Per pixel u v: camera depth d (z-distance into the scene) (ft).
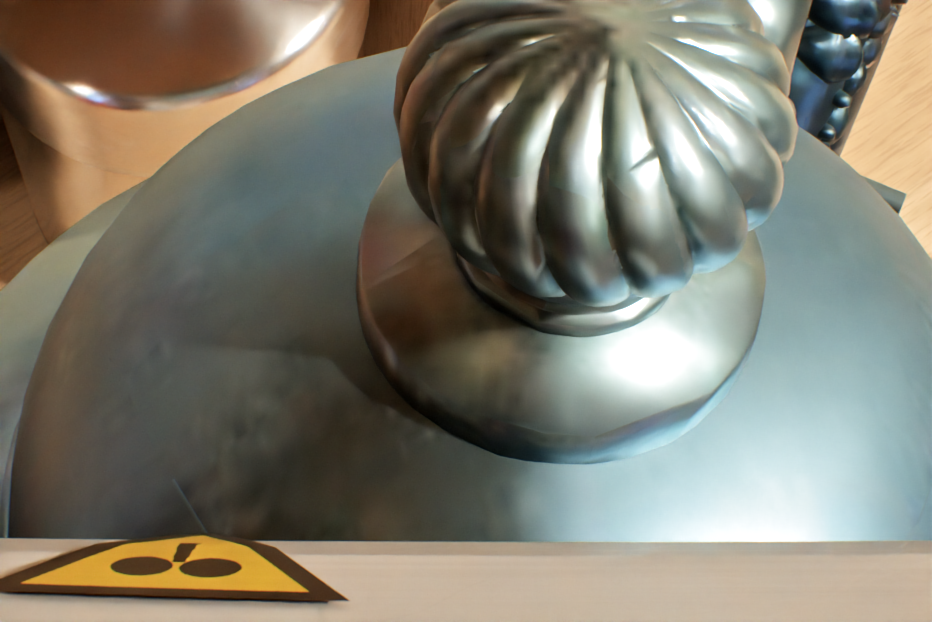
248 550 0.265
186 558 0.261
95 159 1.245
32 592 0.252
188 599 0.251
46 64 1.172
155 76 1.171
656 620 0.245
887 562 0.264
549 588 0.255
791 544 0.280
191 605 0.249
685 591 0.254
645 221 0.311
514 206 0.312
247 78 1.176
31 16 1.178
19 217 1.508
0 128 1.528
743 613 0.247
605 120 0.310
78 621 0.243
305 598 0.248
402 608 0.248
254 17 1.183
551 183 0.310
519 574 0.260
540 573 0.260
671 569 0.262
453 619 0.245
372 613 0.247
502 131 0.312
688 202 0.312
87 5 1.181
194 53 1.176
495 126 0.313
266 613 0.246
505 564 0.263
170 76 1.172
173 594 0.249
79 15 1.179
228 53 1.177
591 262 0.314
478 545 0.279
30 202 1.505
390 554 0.267
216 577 0.255
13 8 1.180
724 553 0.269
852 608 0.249
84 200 1.324
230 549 0.265
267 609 0.248
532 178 0.311
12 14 1.179
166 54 1.175
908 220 1.536
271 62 1.179
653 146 0.311
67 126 1.214
